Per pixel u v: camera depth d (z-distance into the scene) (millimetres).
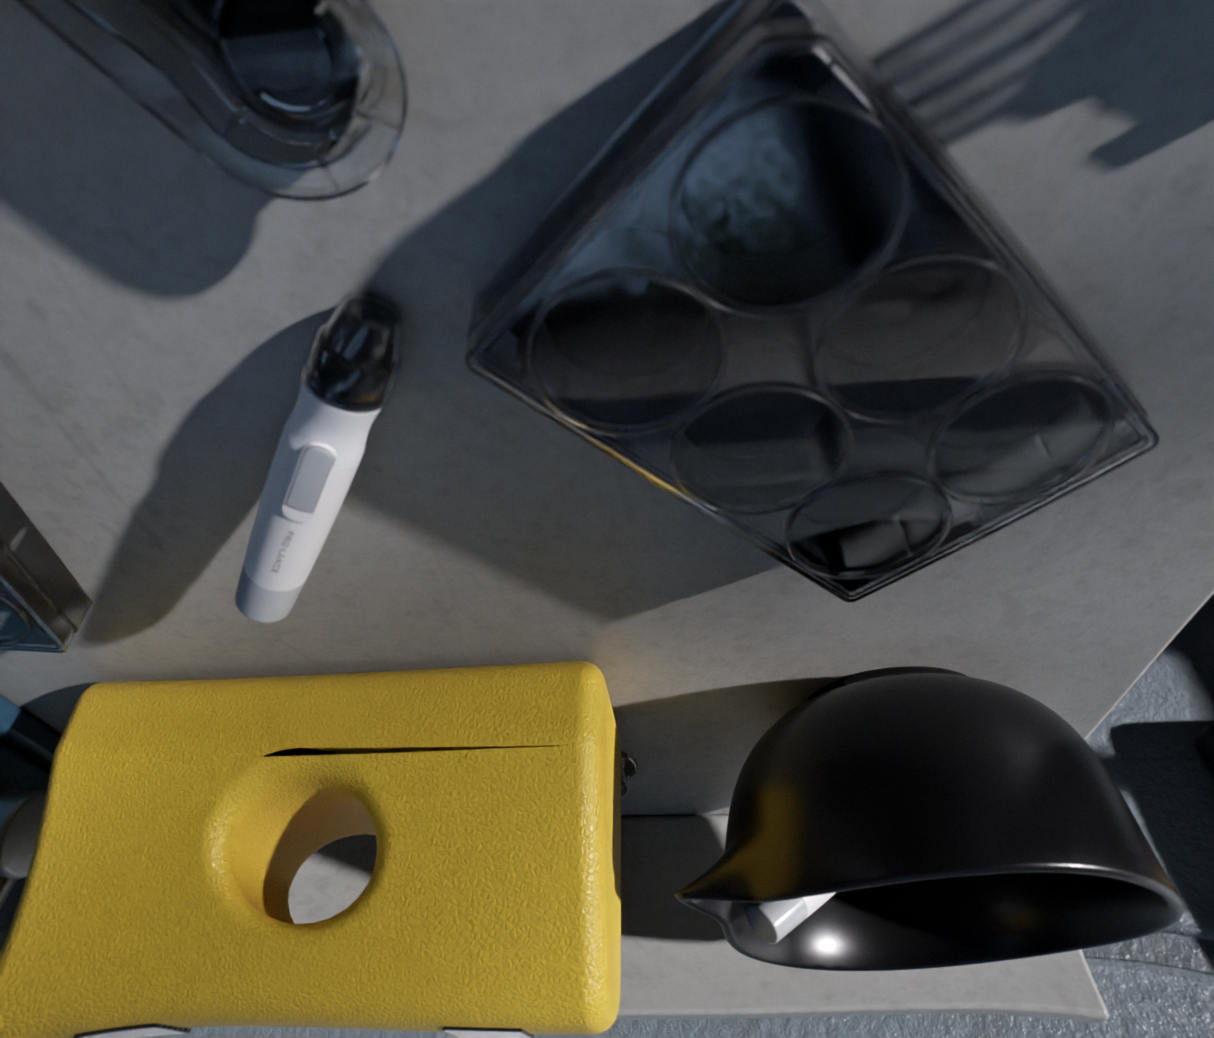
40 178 144
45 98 133
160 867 250
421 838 243
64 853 255
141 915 246
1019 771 216
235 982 236
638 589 243
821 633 261
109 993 240
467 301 164
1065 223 147
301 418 167
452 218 150
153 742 265
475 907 235
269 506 181
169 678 294
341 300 164
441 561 234
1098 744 415
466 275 159
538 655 276
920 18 121
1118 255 152
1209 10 122
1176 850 377
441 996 228
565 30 124
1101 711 303
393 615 257
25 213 149
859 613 251
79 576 244
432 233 152
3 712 308
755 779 259
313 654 278
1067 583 237
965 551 225
